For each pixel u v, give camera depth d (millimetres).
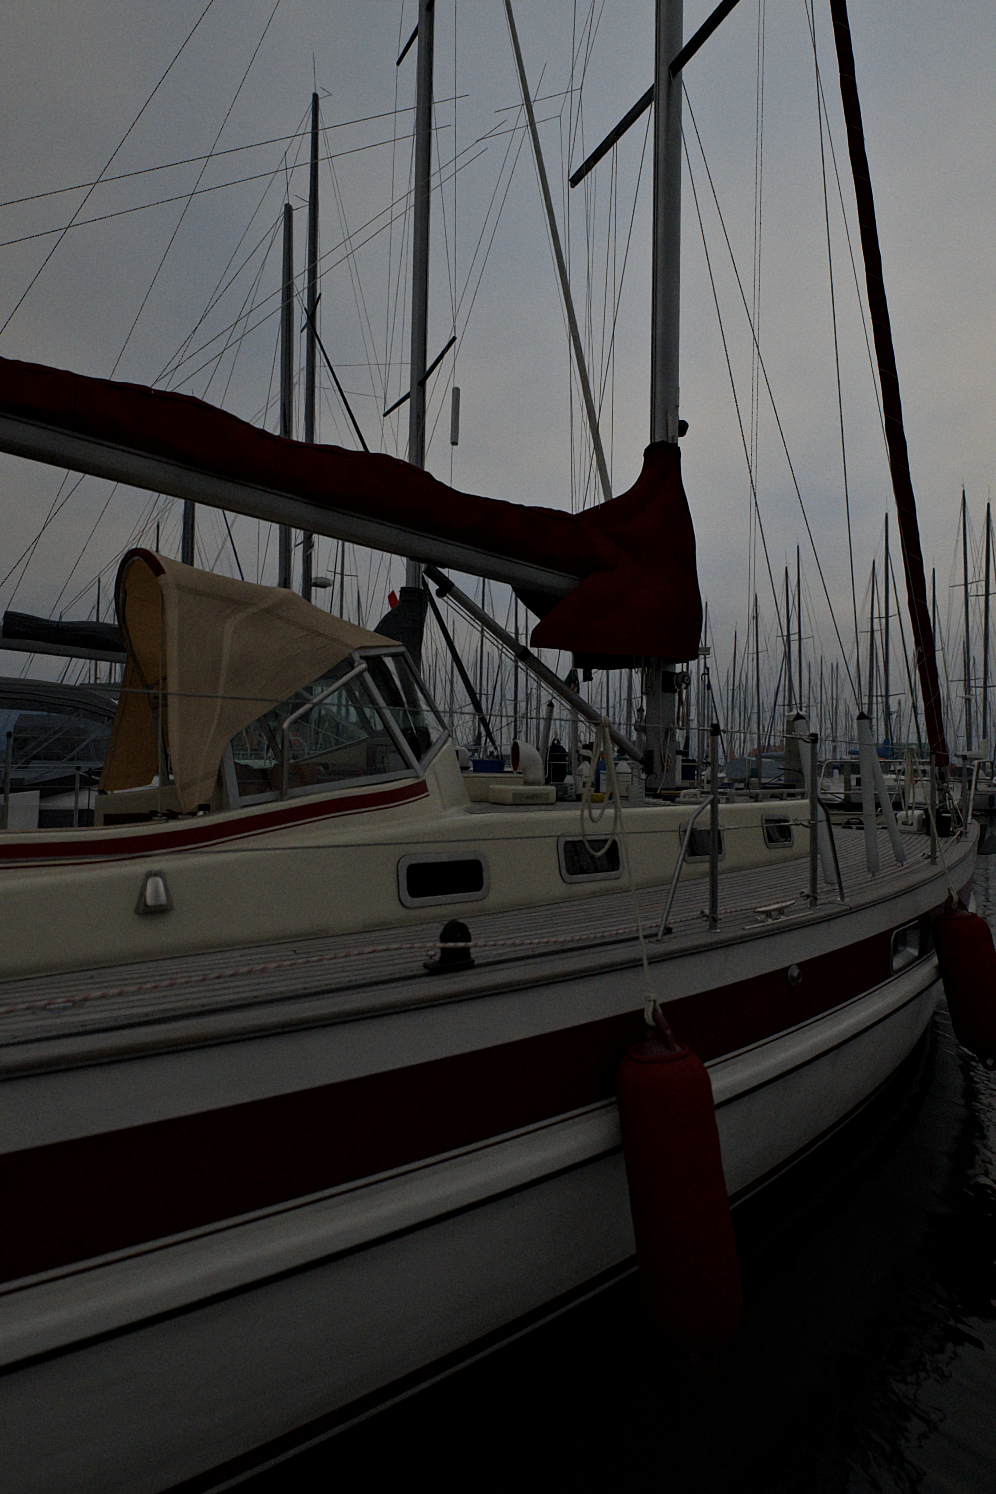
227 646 2032
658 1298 1434
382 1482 1416
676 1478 1436
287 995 1375
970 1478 1449
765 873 3239
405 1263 1382
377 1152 1329
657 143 4439
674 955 1772
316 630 2252
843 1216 2297
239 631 2075
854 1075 2554
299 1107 1252
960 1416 1588
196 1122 1164
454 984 1452
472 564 3524
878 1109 3036
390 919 2014
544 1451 1487
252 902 1798
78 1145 1080
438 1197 1354
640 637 3890
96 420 2522
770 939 2059
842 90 5827
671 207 4422
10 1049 1085
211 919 1732
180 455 2707
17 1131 1042
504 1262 1534
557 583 3833
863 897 2557
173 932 1676
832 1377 1684
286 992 1387
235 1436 1269
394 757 2534
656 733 4272
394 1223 1302
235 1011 1311
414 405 8547
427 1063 1385
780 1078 2006
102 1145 1096
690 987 1827
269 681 2100
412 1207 1324
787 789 4108
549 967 1590
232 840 1889
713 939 1888
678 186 4467
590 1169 1640
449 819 2241
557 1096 1564
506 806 2795
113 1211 1103
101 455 2594
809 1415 1583
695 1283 1404
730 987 1933
